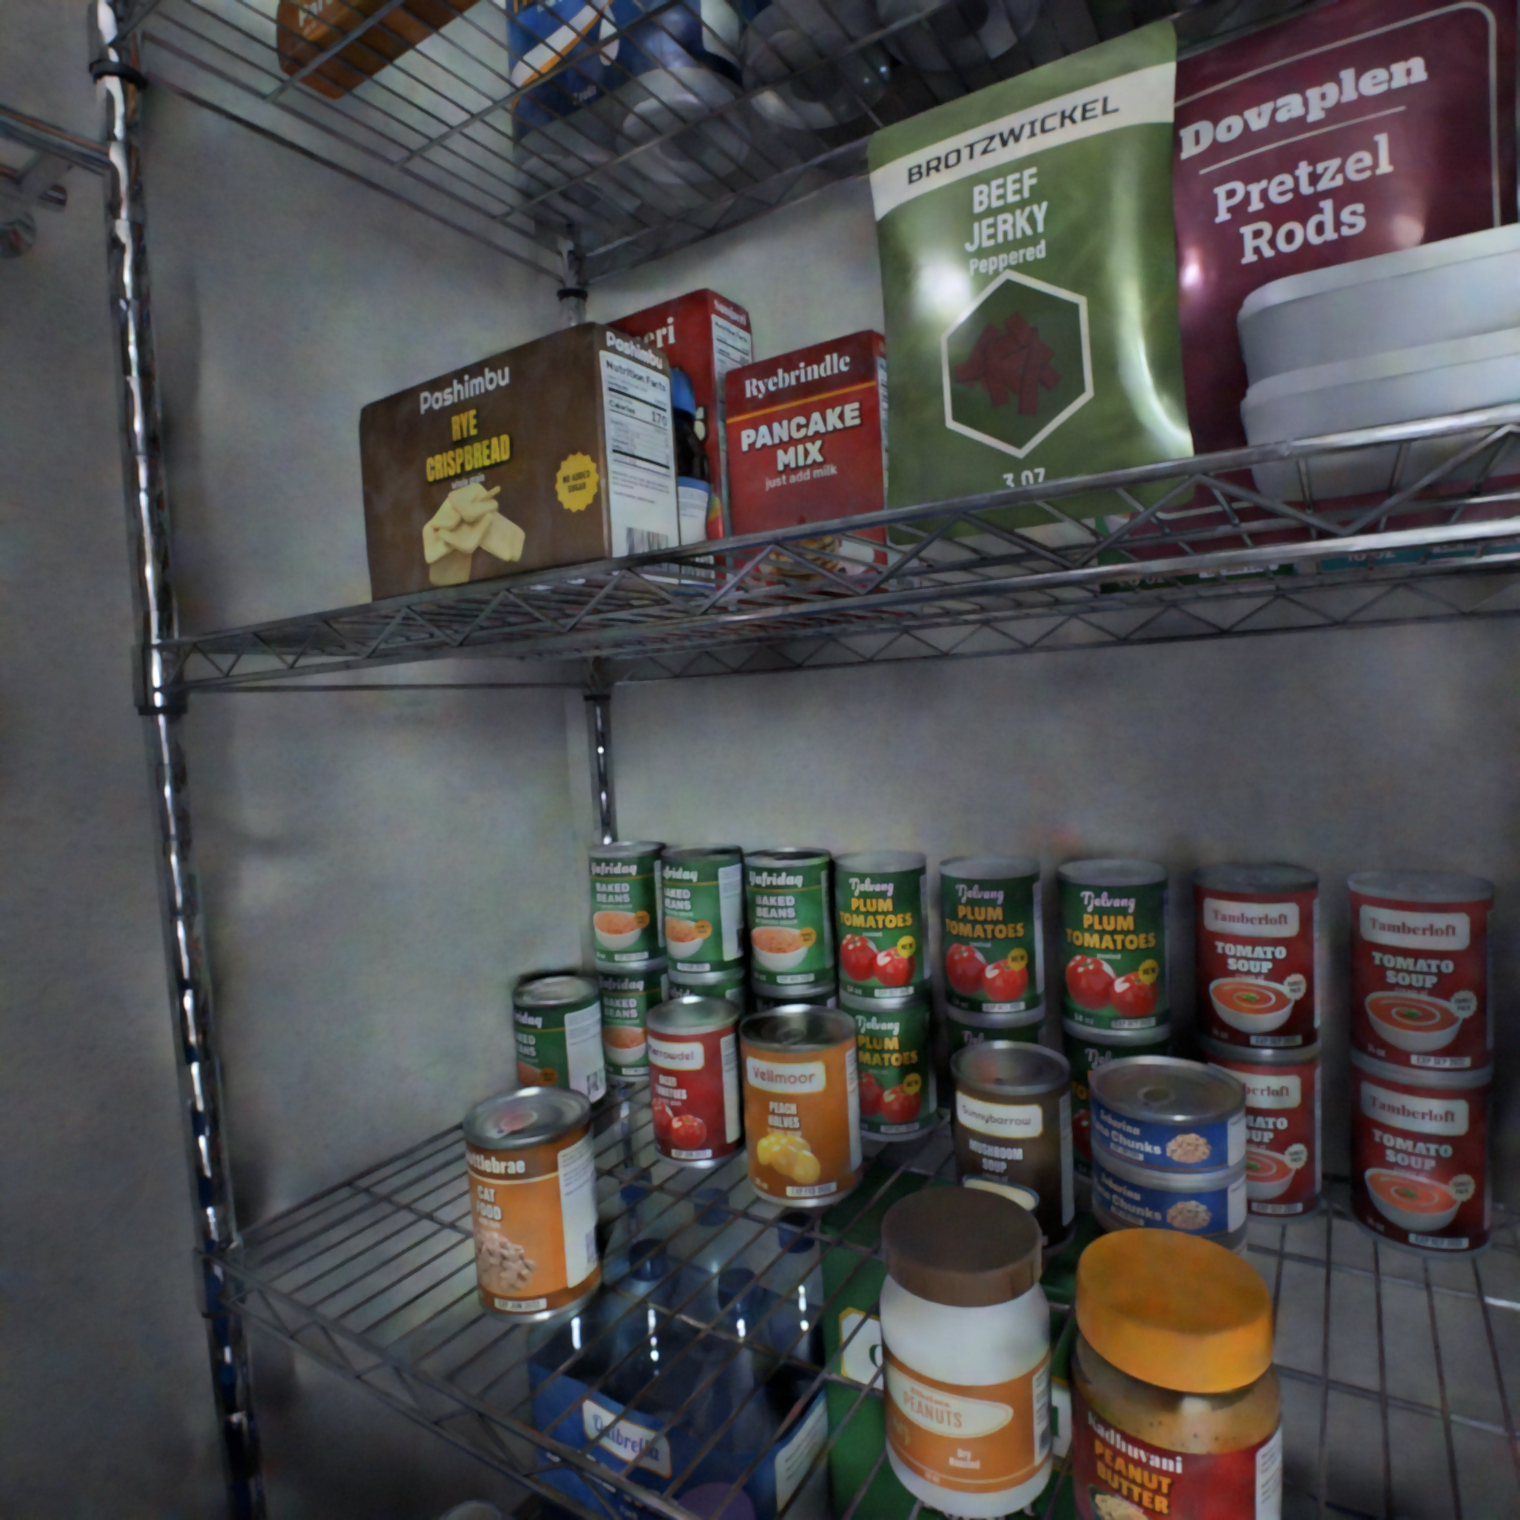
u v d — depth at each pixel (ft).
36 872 1.945
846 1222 2.243
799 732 2.793
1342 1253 2.109
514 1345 3.049
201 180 2.251
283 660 1.626
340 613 1.514
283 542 2.430
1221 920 1.885
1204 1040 1.950
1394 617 1.967
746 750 2.902
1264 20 1.936
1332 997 2.084
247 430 2.350
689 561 1.246
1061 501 1.115
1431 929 1.681
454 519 1.590
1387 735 1.990
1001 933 2.145
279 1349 2.369
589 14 2.372
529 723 3.167
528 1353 1.611
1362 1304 2.093
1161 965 2.016
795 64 2.161
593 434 1.409
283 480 2.431
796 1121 2.038
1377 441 0.743
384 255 2.699
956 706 2.519
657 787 3.108
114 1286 2.047
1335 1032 2.086
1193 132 1.360
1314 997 1.860
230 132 2.312
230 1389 1.990
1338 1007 2.079
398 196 2.443
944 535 1.199
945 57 2.148
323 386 2.531
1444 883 1.805
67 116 1.999
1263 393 0.921
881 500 2.223
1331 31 1.276
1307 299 0.884
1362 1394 1.418
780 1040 2.091
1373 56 1.232
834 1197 2.063
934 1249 1.269
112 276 1.854
